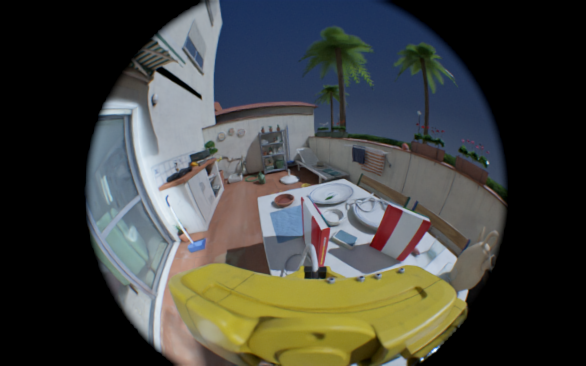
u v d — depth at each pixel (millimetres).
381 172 1526
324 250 280
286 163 3591
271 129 3093
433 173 779
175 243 1120
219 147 2940
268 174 3563
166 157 1113
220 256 1091
